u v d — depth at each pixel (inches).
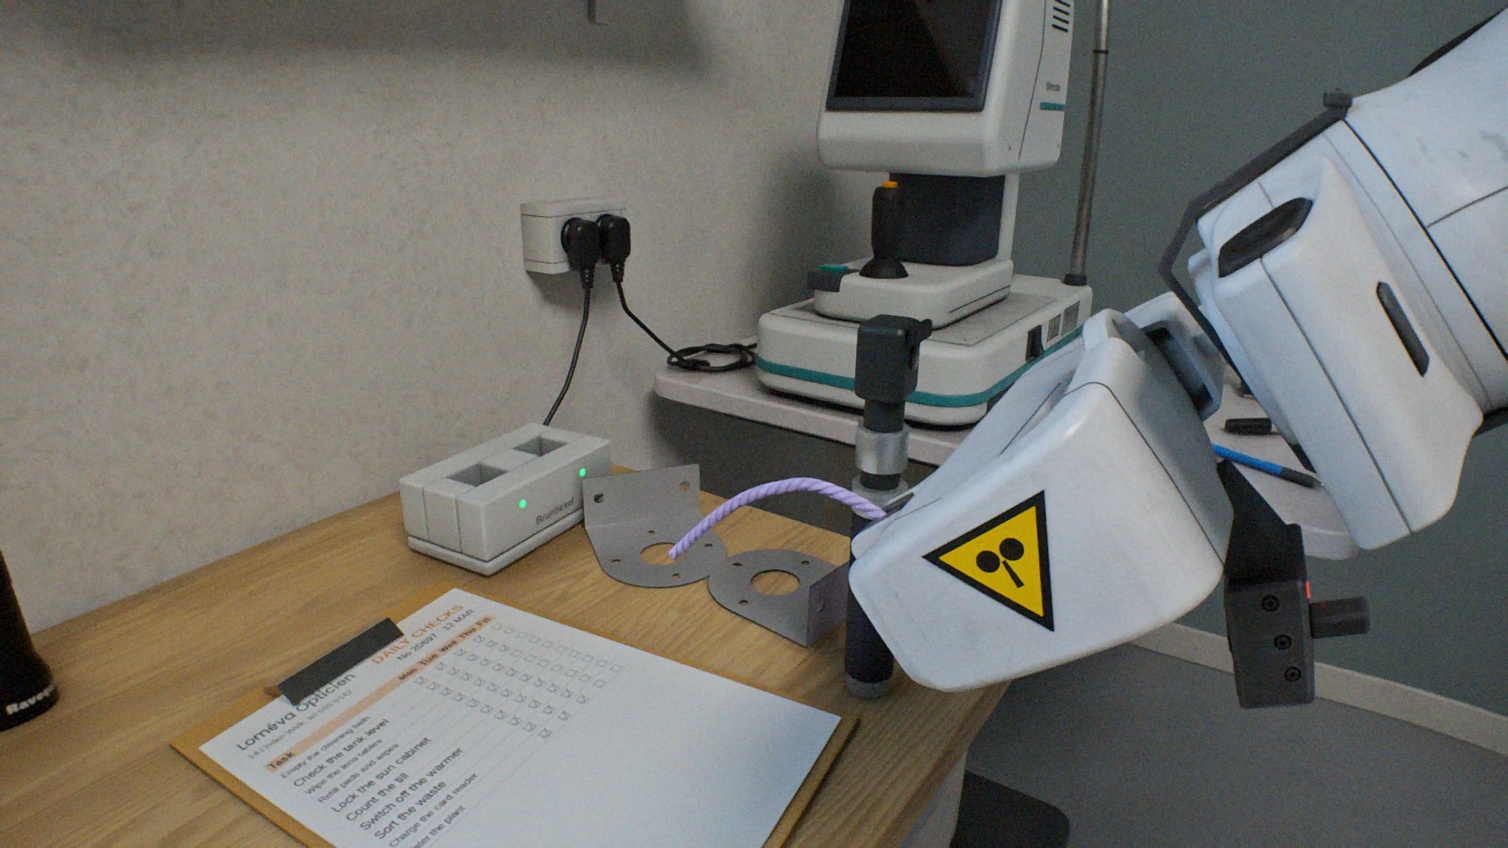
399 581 24.64
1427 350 6.67
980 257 37.26
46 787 15.99
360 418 29.53
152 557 24.01
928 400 31.70
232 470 25.96
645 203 39.37
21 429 20.32
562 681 20.10
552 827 15.85
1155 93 60.45
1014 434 9.37
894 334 16.95
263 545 26.41
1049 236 67.64
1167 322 10.58
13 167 19.27
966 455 9.94
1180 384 10.69
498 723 18.64
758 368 36.48
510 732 18.37
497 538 24.81
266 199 25.24
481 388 33.64
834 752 18.04
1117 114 62.40
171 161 22.41
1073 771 57.42
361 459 29.86
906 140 33.01
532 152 33.47
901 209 33.36
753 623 22.83
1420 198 6.64
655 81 38.38
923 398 31.76
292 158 25.66
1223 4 55.86
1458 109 6.71
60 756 16.72
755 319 48.81
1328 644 62.32
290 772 16.68
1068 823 50.92
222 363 25.09
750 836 15.77
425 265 30.51
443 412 32.37
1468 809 52.08
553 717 18.88
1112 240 64.99
